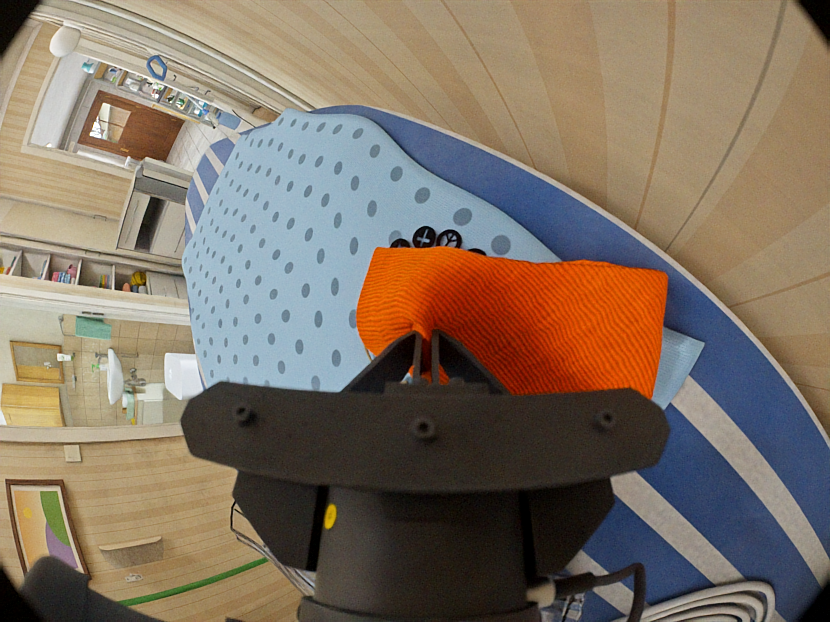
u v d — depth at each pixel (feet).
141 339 5.370
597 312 0.399
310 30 0.660
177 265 7.033
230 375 0.941
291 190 0.847
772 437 0.247
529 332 0.454
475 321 0.456
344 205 0.722
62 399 3.918
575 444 0.178
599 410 0.196
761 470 0.247
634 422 0.185
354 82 1.047
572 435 0.184
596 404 0.200
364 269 0.670
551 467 0.169
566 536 0.211
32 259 3.260
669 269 0.383
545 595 0.197
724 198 0.309
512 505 0.226
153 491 2.551
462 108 0.770
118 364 4.844
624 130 0.390
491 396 0.211
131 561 1.585
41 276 3.354
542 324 0.446
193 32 1.030
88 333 3.979
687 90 0.209
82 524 1.398
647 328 0.351
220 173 1.187
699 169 0.313
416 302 0.420
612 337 0.384
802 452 0.196
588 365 0.408
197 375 5.150
